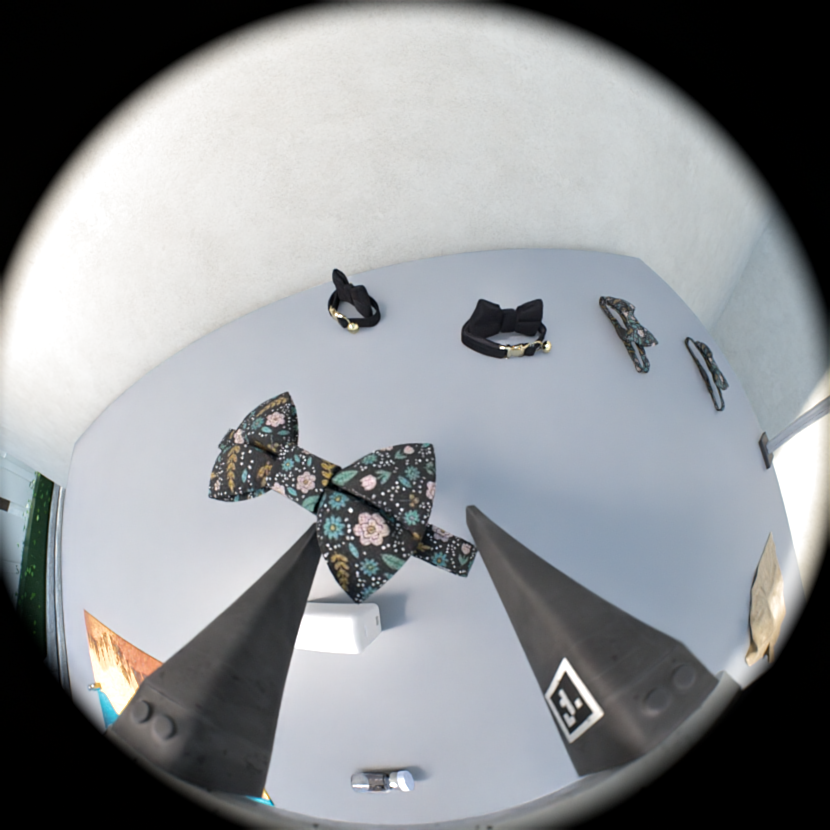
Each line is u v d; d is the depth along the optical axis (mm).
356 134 205
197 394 311
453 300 328
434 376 271
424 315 318
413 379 272
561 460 214
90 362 282
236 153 163
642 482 190
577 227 388
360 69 87
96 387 343
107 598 149
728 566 103
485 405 249
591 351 268
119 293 233
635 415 223
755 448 149
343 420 258
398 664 150
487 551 74
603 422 225
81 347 233
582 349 270
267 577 58
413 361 283
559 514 193
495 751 86
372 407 261
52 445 309
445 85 128
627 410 227
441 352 285
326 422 259
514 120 185
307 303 367
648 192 247
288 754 82
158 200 150
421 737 108
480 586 176
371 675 146
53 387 208
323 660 153
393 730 114
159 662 117
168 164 105
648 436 209
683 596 119
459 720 116
